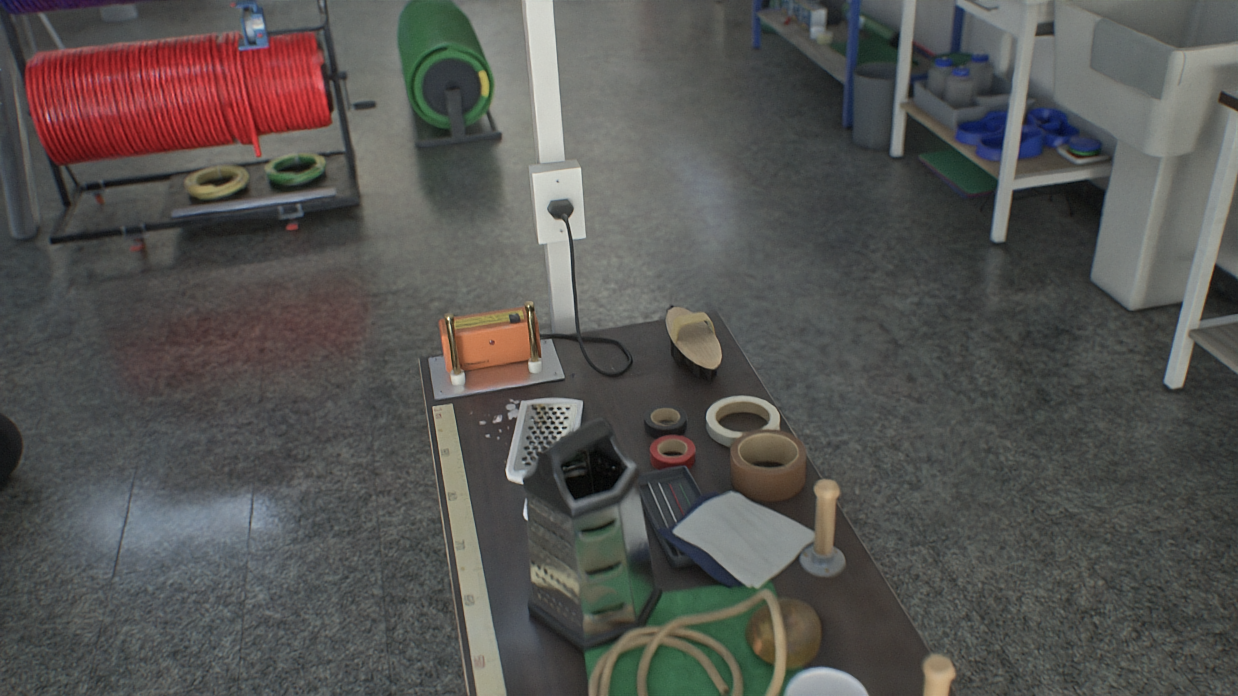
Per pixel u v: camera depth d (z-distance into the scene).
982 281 3.684
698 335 1.736
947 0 4.946
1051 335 3.382
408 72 4.881
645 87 5.490
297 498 2.896
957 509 2.732
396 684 2.351
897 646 1.239
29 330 3.724
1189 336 2.998
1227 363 2.871
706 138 4.879
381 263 4.013
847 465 2.899
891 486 2.818
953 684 2.278
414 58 4.861
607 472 1.270
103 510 2.894
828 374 3.263
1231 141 2.725
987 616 2.430
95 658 2.456
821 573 1.338
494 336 1.733
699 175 4.541
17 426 3.243
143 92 3.979
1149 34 3.413
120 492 2.955
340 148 4.996
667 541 1.400
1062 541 2.618
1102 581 2.502
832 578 1.334
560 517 1.192
